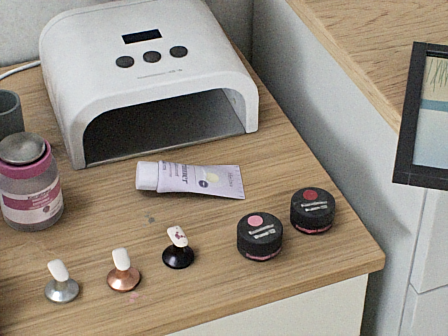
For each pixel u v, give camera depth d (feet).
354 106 3.219
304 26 3.450
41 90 3.527
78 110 3.041
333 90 3.350
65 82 3.162
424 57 3.036
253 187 3.132
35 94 3.509
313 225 2.932
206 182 3.088
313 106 3.559
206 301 2.768
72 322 2.711
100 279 2.832
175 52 3.205
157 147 3.259
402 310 3.277
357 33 3.218
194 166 3.128
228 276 2.841
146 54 3.183
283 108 3.864
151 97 3.094
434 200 2.868
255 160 3.232
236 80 3.163
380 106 2.990
